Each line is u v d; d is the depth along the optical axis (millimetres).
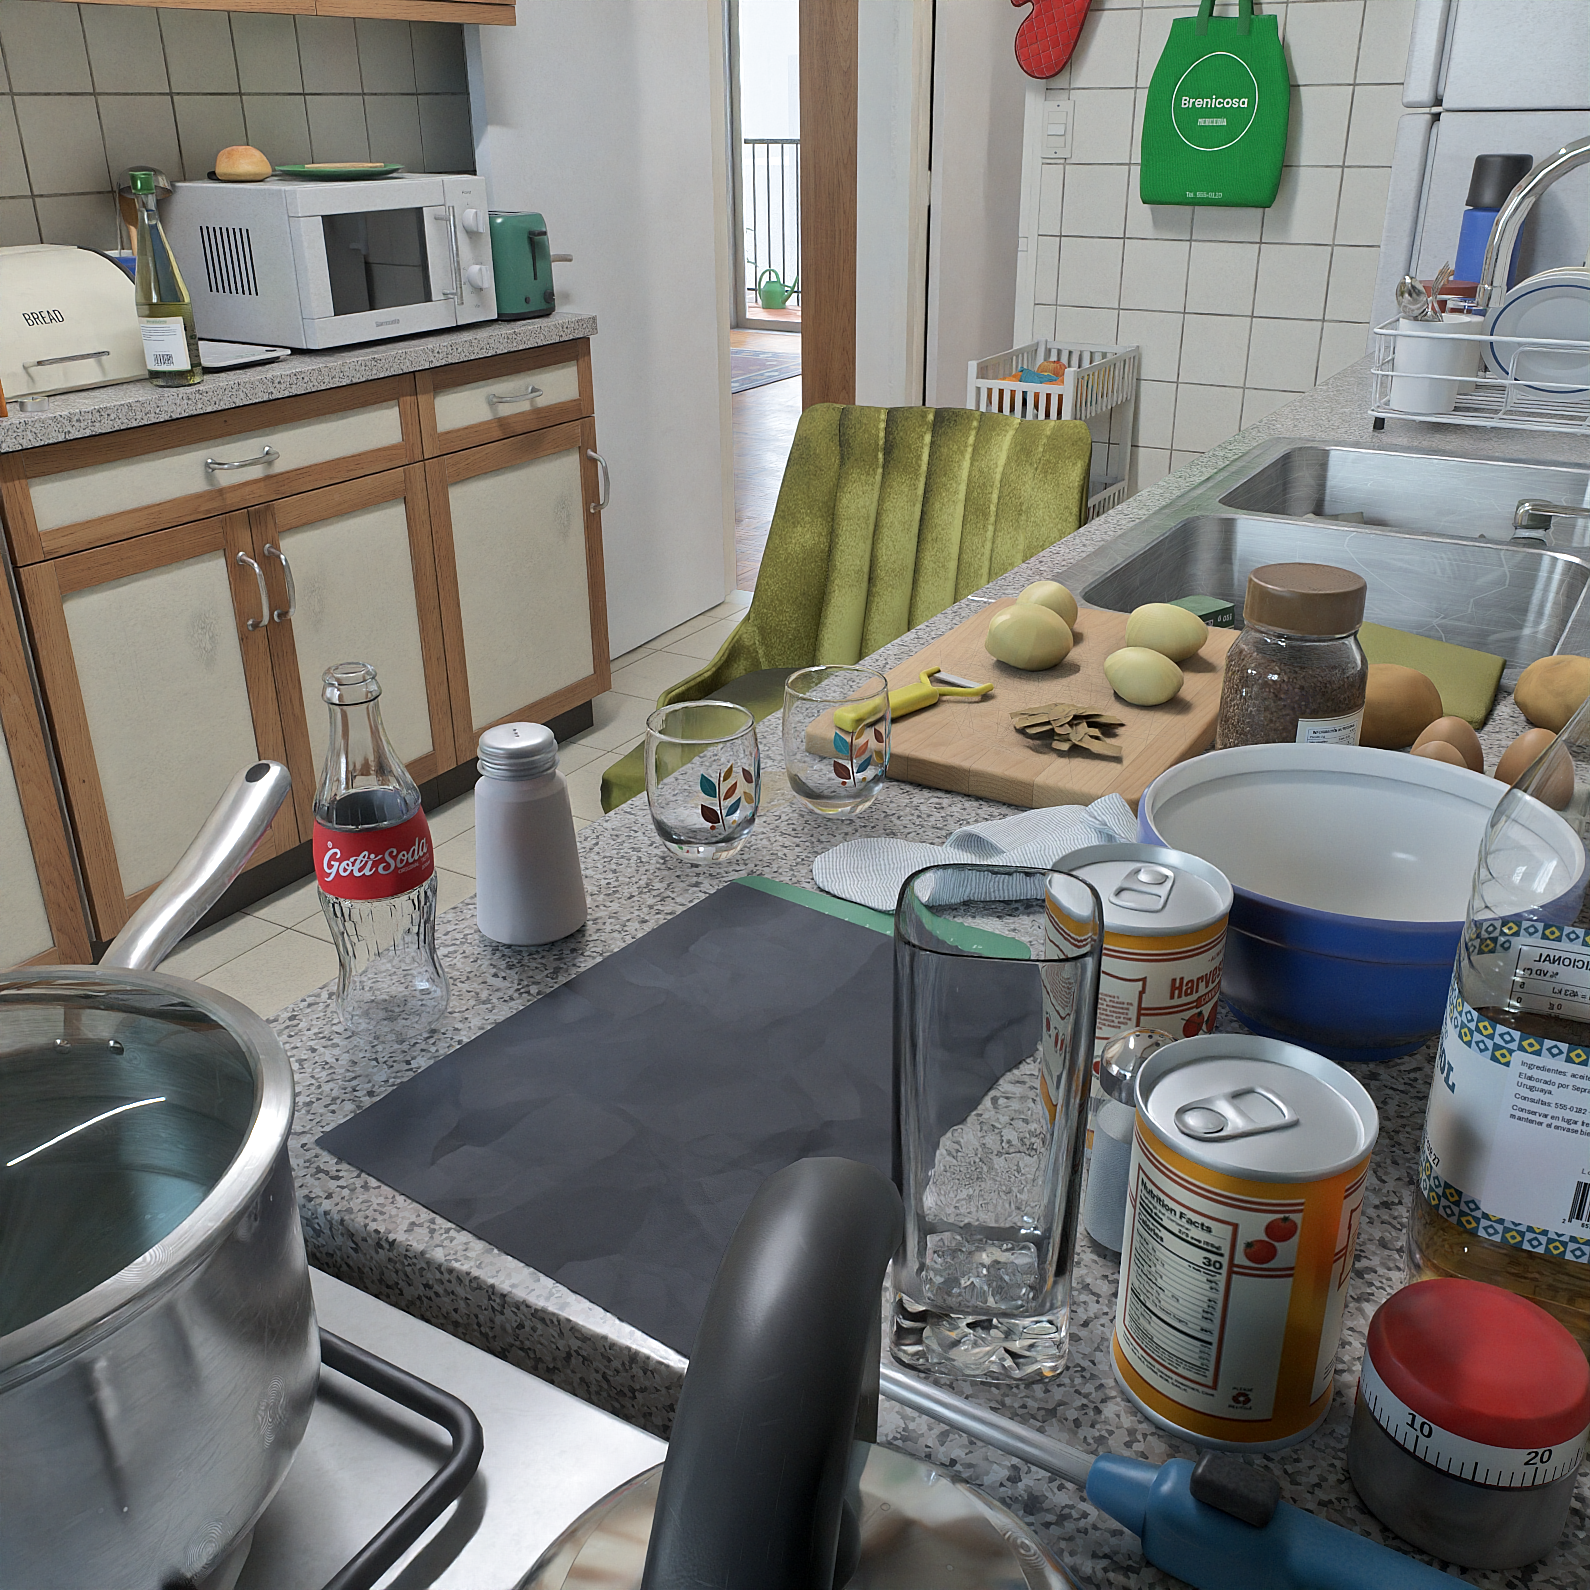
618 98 3473
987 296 5339
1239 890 635
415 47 3123
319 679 2679
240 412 2418
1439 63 2444
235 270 2607
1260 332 3334
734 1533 211
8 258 2309
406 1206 604
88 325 2305
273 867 2748
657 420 3851
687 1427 224
